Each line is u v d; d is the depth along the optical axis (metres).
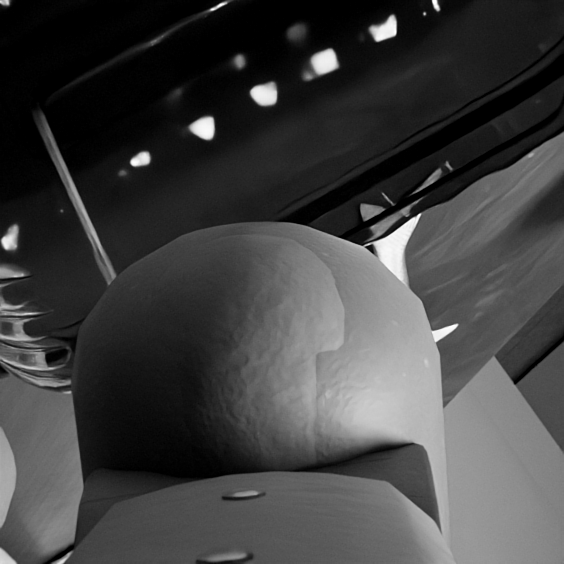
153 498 0.076
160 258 0.093
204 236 0.095
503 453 3.099
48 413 0.549
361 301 0.090
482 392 3.178
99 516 0.084
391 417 0.089
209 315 0.087
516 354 4.183
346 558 0.055
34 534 0.651
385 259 0.579
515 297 0.742
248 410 0.085
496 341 0.789
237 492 0.070
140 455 0.088
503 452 3.101
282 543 0.058
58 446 0.581
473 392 3.168
